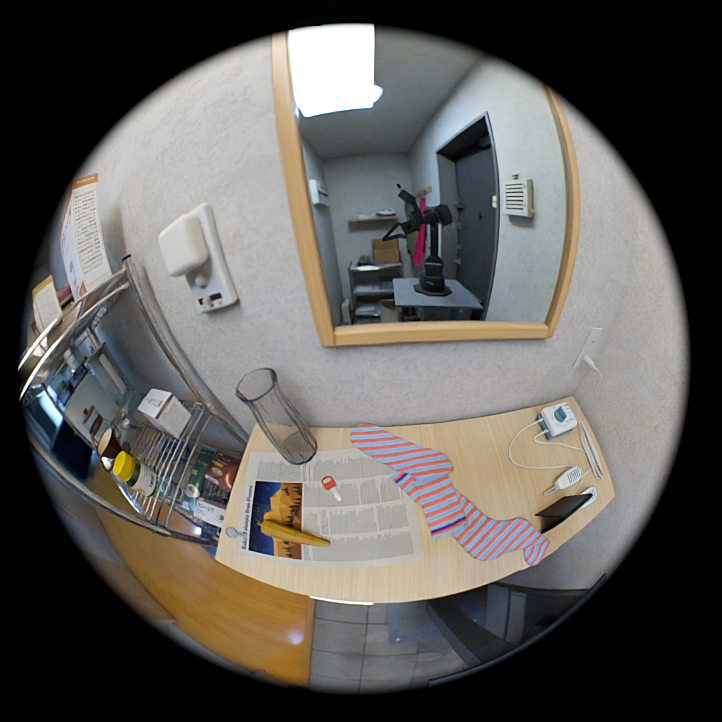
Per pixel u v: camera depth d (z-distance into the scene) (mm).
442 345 271
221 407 434
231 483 425
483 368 295
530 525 151
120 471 117
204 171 111
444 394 342
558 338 234
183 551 532
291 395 367
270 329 270
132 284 161
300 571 177
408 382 325
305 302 241
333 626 311
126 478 125
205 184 124
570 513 95
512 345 258
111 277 113
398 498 276
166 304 238
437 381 320
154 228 143
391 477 307
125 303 225
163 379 392
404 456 335
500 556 138
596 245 99
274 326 267
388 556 195
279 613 352
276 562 186
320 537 231
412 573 163
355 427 402
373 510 265
